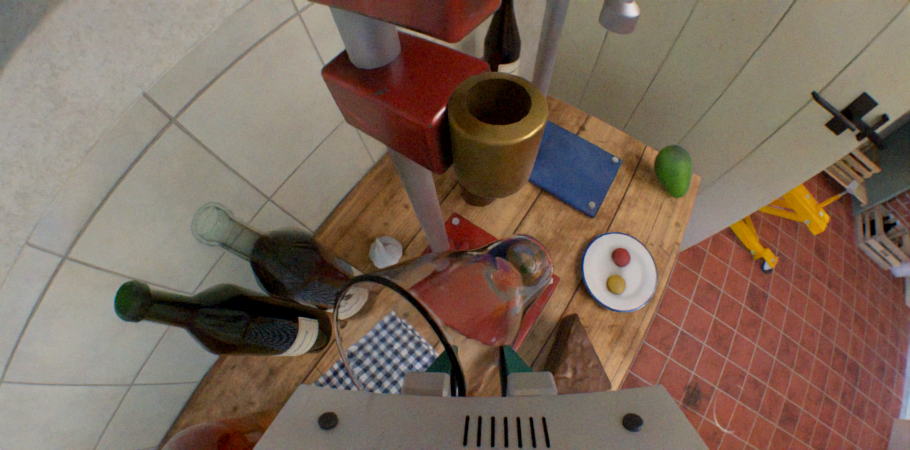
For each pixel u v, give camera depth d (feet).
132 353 0.792
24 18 0.250
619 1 0.789
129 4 0.421
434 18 0.257
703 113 2.217
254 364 1.352
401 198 1.679
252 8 0.662
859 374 3.104
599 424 0.240
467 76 0.405
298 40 0.844
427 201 0.862
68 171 0.463
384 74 0.417
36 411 0.469
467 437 0.240
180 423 1.097
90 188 0.515
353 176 1.506
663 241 1.490
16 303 0.396
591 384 1.062
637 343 1.301
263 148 0.962
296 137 1.066
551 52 1.115
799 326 3.659
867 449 2.524
